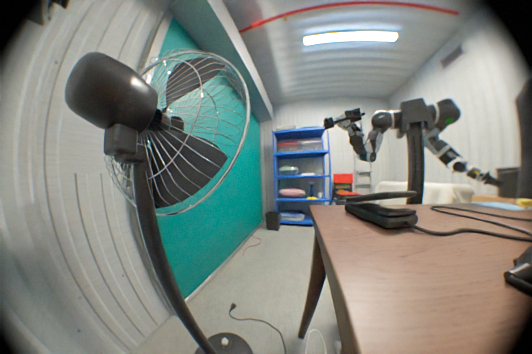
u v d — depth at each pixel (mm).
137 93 85
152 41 262
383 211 138
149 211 152
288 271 910
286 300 620
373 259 81
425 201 705
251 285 772
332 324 402
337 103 1768
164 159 177
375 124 395
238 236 1297
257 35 755
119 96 67
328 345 303
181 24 350
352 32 548
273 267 980
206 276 758
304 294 649
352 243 116
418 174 292
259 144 2045
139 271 358
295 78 1427
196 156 193
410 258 64
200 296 630
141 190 141
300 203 2309
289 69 1255
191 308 523
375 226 147
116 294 234
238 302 614
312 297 317
